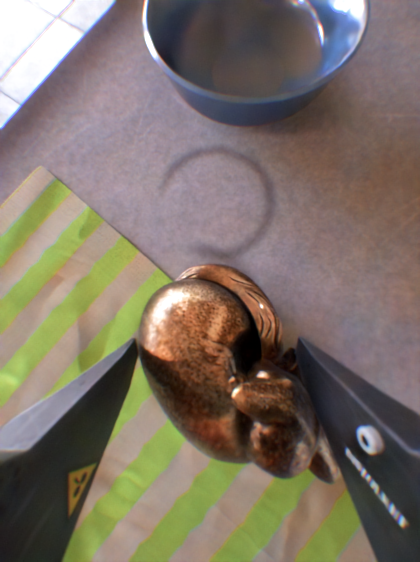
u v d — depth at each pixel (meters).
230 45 0.145
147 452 0.121
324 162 0.138
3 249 0.142
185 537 0.115
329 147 0.139
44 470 0.056
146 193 0.143
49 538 0.058
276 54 0.142
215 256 0.135
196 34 0.139
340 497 0.113
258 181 0.139
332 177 0.137
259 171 0.140
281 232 0.134
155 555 0.115
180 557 0.114
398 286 0.126
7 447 0.052
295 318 0.127
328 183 0.136
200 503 0.116
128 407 0.125
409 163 0.135
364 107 0.142
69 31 1.312
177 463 0.120
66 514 0.064
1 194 0.149
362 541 0.110
